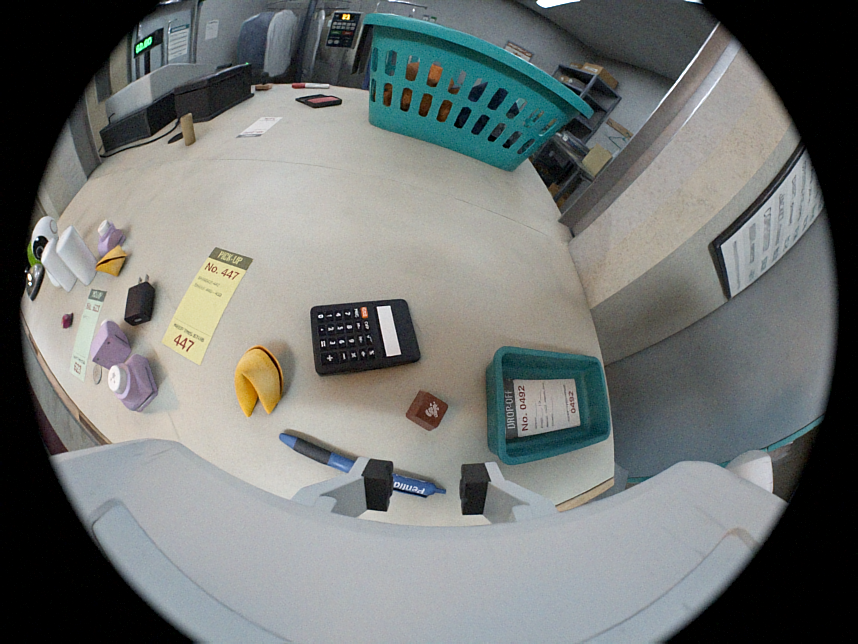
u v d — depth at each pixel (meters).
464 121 0.396
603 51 1.155
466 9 1.235
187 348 0.135
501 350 0.205
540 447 0.192
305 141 0.320
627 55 0.849
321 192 0.270
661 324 0.411
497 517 0.060
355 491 0.065
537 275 0.335
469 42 0.209
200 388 0.129
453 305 0.255
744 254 0.139
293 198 0.251
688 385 0.379
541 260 0.359
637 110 1.189
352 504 0.063
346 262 0.235
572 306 0.335
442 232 0.305
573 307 0.335
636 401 0.549
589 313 0.346
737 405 0.194
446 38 0.206
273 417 0.147
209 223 0.193
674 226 0.200
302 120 0.358
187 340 0.138
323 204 0.262
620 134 1.502
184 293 0.152
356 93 0.534
